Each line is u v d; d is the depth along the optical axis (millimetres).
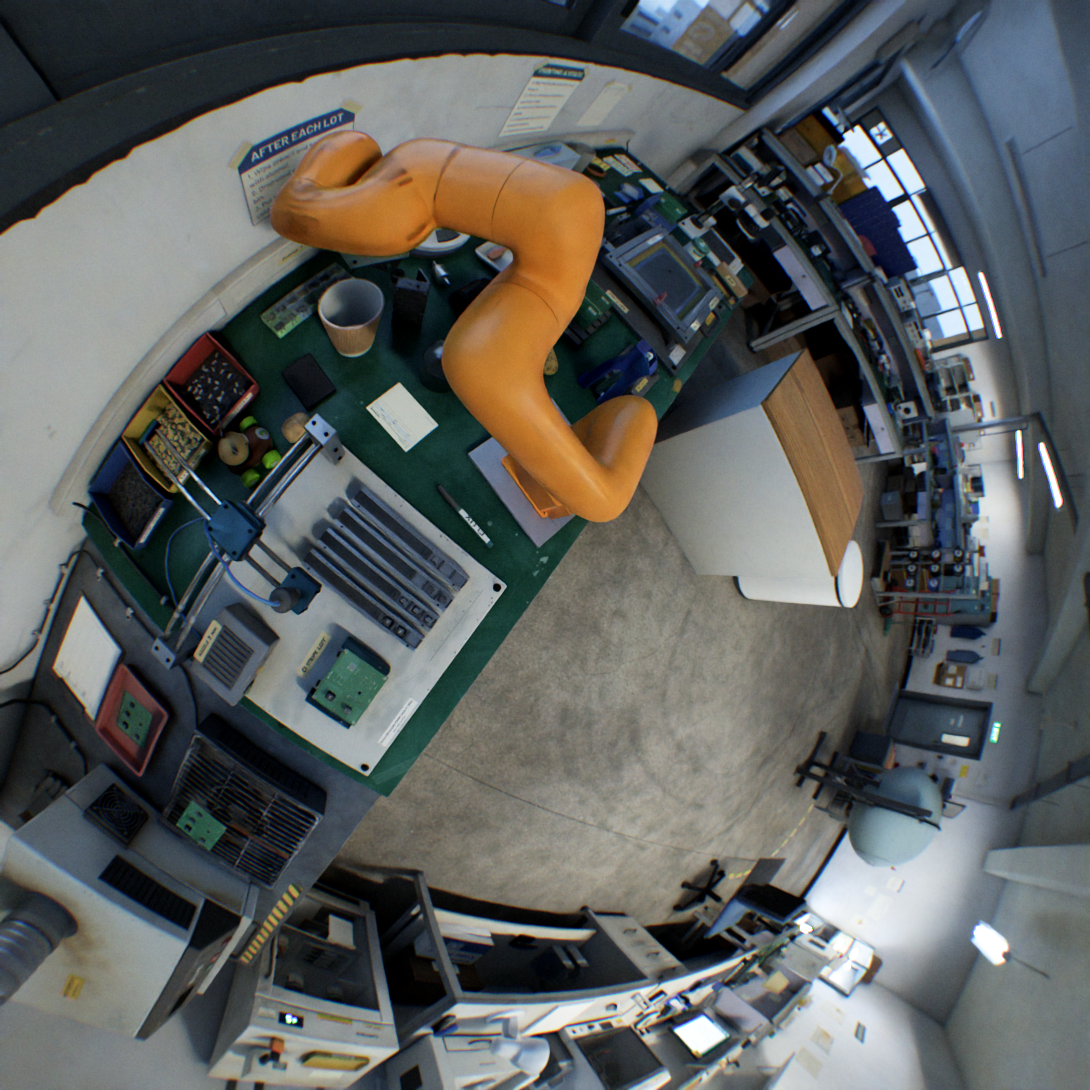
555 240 199
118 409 264
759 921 2314
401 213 179
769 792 2315
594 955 1240
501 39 193
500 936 1114
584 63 317
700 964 1838
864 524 3169
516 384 250
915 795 1489
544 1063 345
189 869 265
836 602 1478
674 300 773
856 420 2168
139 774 301
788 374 1063
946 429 3357
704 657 1894
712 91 588
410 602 532
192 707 409
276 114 141
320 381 488
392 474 552
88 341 156
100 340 174
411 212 183
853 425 2220
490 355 235
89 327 146
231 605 398
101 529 308
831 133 814
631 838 1679
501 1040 418
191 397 379
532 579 651
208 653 357
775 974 1191
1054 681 1510
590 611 1581
